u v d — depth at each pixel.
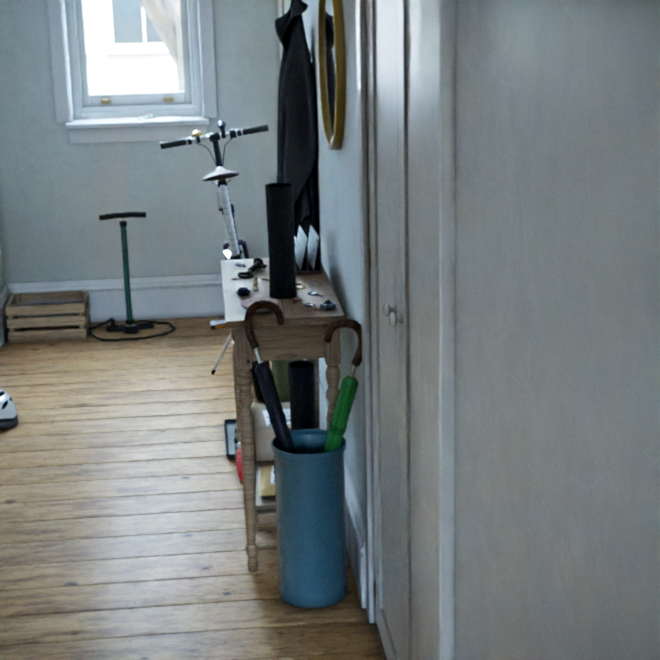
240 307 3.887
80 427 5.290
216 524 4.343
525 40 0.502
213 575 3.982
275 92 6.652
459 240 0.652
